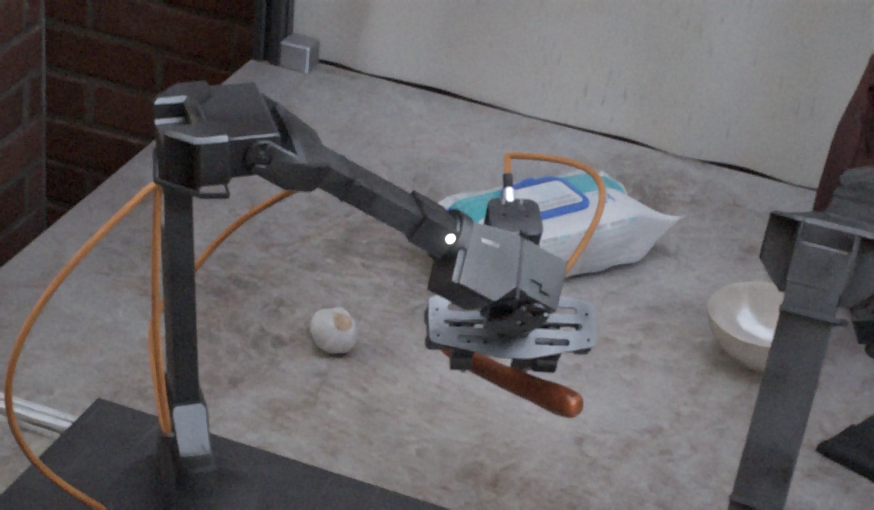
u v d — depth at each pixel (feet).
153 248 5.219
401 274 7.578
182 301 5.386
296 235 7.750
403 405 6.873
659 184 8.339
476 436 6.760
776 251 5.306
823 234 5.284
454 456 6.656
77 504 6.145
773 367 5.241
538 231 6.039
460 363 6.129
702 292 7.655
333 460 6.582
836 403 7.108
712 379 7.167
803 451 6.849
